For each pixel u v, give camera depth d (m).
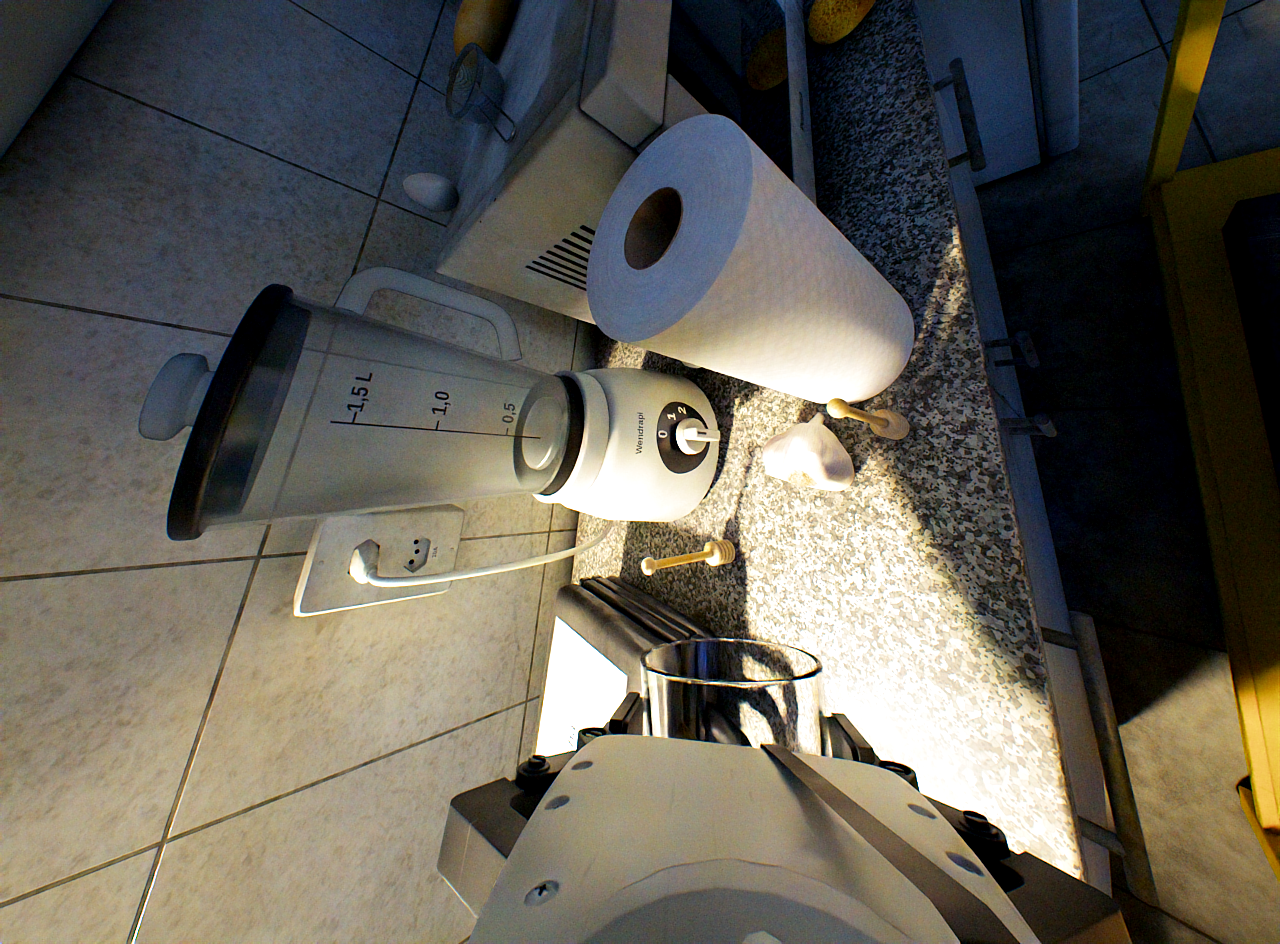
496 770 0.451
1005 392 0.562
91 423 0.304
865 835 0.058
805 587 0.312
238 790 0.322
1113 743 0.249
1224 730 0.600
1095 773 0.516
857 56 0.403
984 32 0.653
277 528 0.363
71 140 0.320
